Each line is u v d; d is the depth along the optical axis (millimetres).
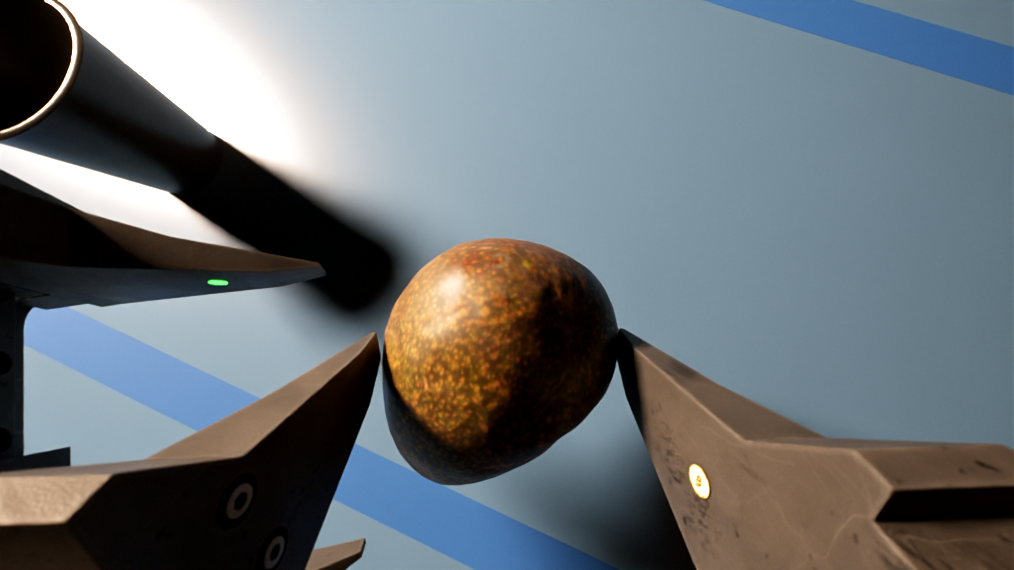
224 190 243
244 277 119
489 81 244
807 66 234
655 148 231
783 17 239
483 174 235
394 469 211
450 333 97
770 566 67
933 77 228
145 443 221
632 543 199
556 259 111
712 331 213
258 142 247
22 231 93
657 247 222
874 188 220
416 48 251
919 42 232
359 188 238
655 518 200
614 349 115
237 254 114
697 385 91
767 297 214
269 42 258
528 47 246
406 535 205
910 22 234
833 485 55
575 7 249
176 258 108
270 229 237
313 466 88
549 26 248
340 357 104
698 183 226
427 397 100
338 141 244
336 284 229
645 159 230
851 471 52
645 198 227
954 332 205
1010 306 206
